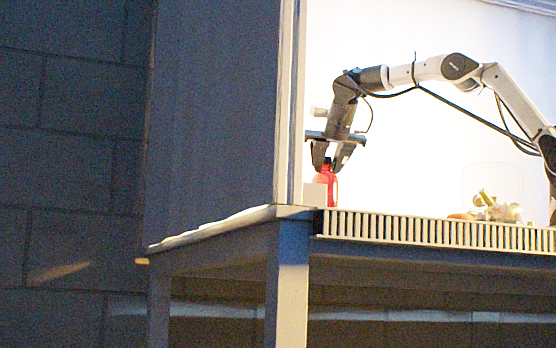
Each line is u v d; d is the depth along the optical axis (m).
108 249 1.988
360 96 1.687
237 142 1.261
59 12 2.031
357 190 2.189
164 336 1.870
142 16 2.111
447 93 2.350
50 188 1.958
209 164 1.397
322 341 2.160
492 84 1.477
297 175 1.117
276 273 1.101
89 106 2.024
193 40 1.633
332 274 2.054
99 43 2.057
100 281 1.969
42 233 1.936
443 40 2.376
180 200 1.615
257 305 2.108
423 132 2.297
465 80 1.510
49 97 1.990
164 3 1.973
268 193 1.112
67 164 1.982
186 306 2.038
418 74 1.572
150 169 1.932
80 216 1.975
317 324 2.162
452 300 2.327
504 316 2.385
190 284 2.051
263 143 1.143
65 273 1.941
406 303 2.270
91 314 1.949
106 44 2.064
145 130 2.068
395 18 2.321
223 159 1.345
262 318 2.108
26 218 1.927
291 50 1.153
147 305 1.910
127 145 2.045
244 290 2.101
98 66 2.047
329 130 1.715
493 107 2.412
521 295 2.419
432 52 2.357
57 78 2.004
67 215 1.964
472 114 1.551
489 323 2.362
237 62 1.310
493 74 1.479
